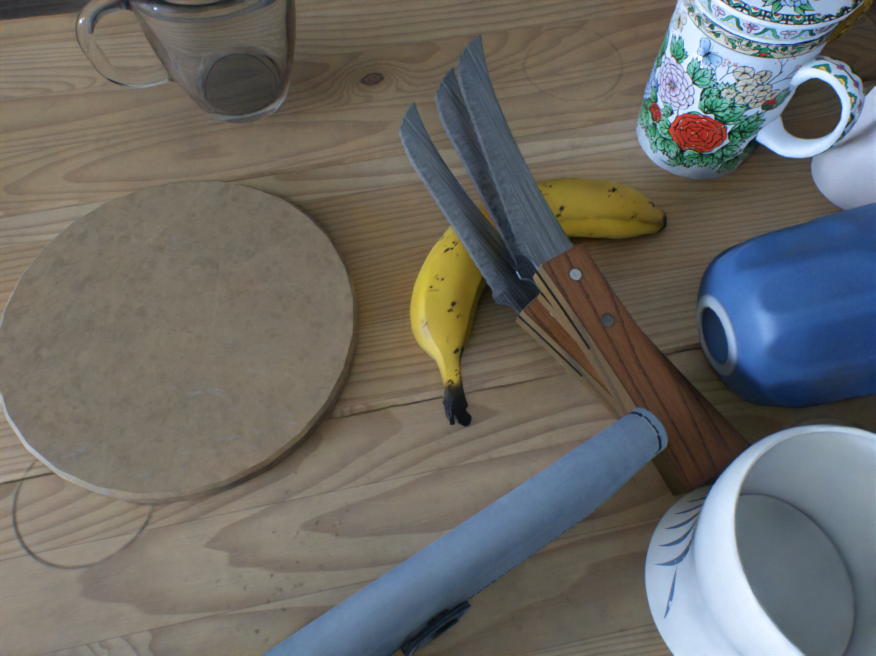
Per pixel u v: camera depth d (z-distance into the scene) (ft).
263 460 1.114
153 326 1.212
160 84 1.500
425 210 1.374
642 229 1.307
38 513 1.112
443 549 0.777
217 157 1.420
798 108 1.502
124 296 1.236
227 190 1.337
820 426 0.816
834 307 0.993
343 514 1.119
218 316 1.222
